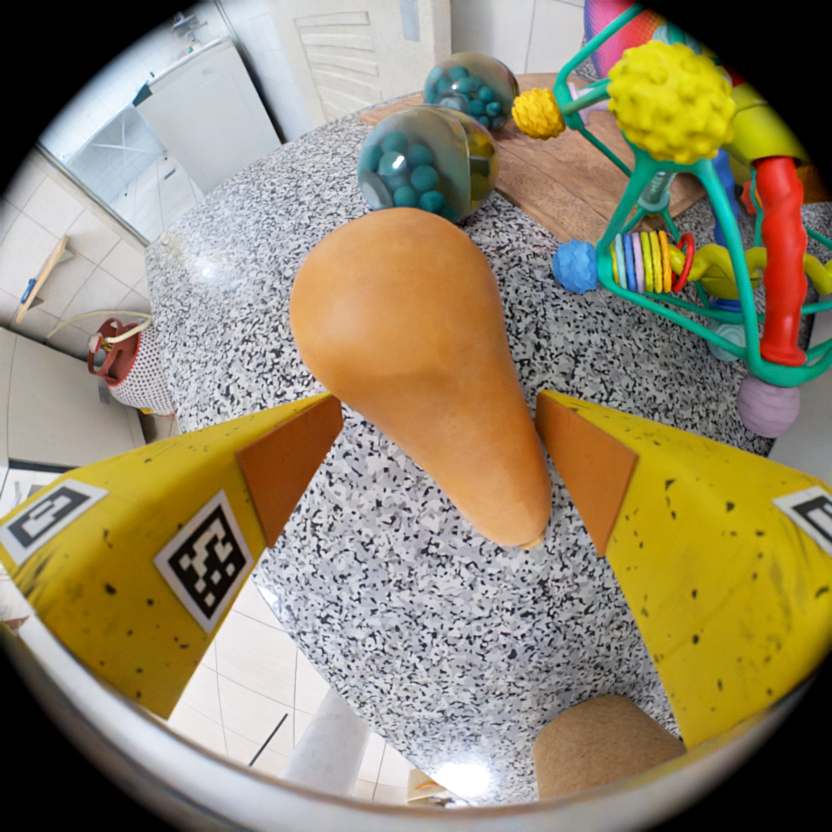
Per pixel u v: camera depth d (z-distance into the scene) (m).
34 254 0.364
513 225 0.136
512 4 0.140
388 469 0.118
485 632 0.103
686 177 0.137
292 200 0.152
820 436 0.058
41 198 0.267
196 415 0.130
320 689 0.875
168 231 0.164
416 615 0.107
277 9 0.245
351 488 0.118
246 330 0.136
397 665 0.103
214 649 0.923
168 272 0.153
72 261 0.517
